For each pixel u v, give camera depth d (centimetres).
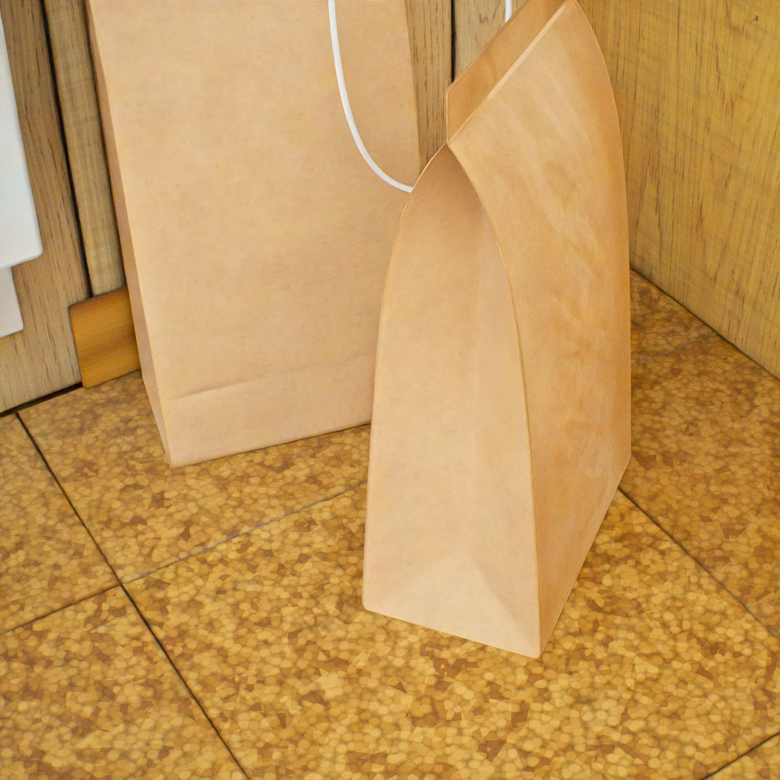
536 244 66.2
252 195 82.9
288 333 88.7
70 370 97.7
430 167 62.5
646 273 107.0
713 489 89.2
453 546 78.6
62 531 87.6
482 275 69.3
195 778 72.8
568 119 70.0
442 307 69.6
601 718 75.4
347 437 94.1
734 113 91.1
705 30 90.4
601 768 72.7
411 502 76.8
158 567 85.2
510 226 63.7
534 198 65.9
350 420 94.1
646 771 72.4
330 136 82.6
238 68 79.1
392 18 80.8
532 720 75.5
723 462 91.2
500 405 71.0
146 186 80.6
